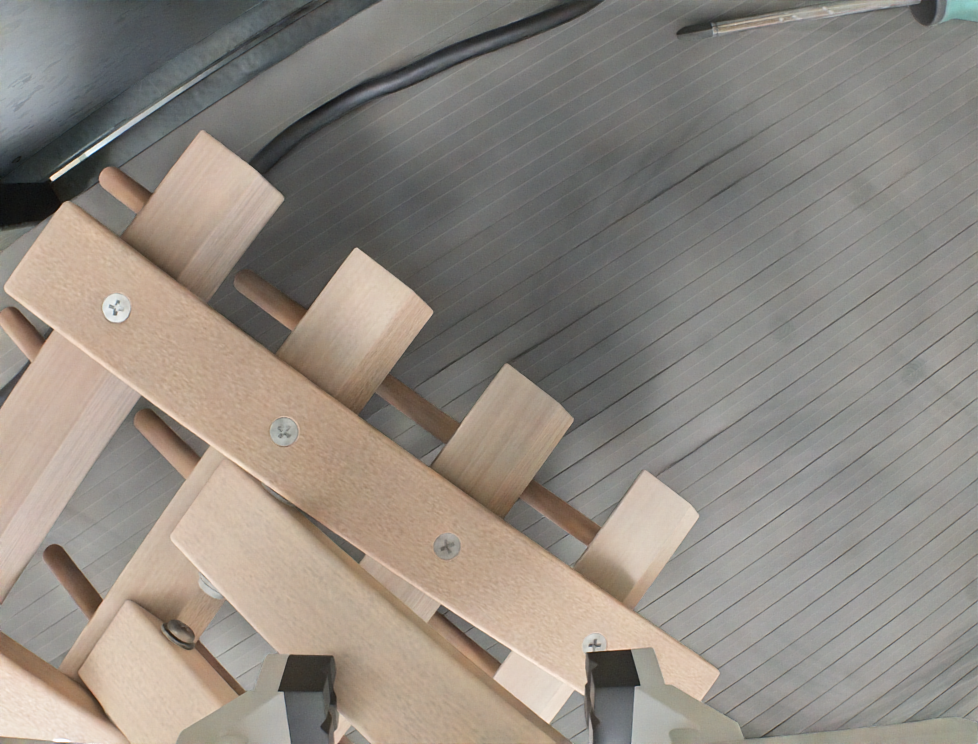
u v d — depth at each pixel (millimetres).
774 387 393
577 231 365
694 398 386
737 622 412
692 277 377
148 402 347
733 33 360
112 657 232
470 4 340
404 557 241
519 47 347
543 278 365
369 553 239
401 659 203
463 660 204
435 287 359
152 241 233
